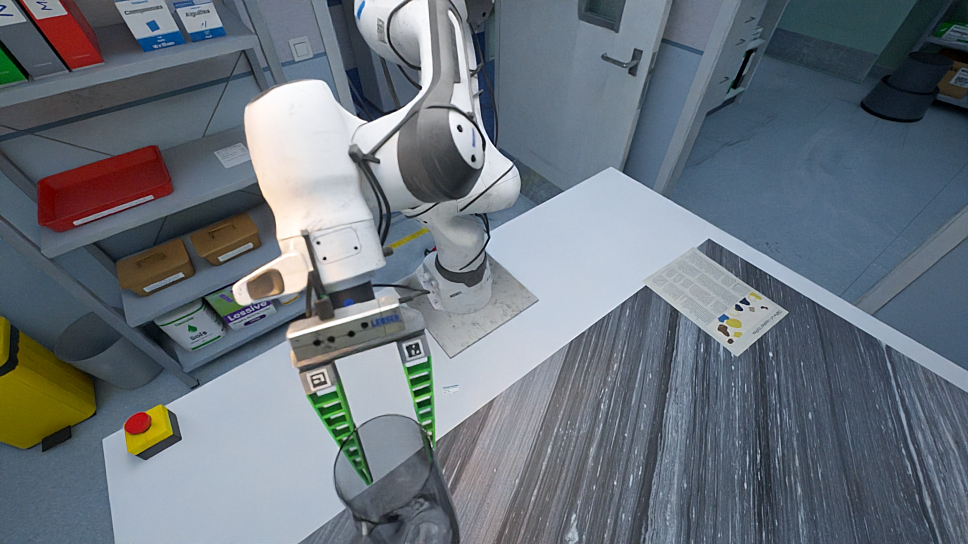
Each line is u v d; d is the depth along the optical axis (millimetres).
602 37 1697
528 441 801
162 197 1375
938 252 1339
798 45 3989
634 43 1596
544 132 2264
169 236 1798
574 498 732
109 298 1803
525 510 721
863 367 892
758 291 1039
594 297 1038
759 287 1047
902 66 3186
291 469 776
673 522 705
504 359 924
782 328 963
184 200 1362
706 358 915
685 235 1183
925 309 1448
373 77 3286
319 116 338
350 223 365
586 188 1341
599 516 713
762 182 2798
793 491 733
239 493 750
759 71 3986
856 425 809
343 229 347
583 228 1212
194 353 1819
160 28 1119
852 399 844
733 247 1147
